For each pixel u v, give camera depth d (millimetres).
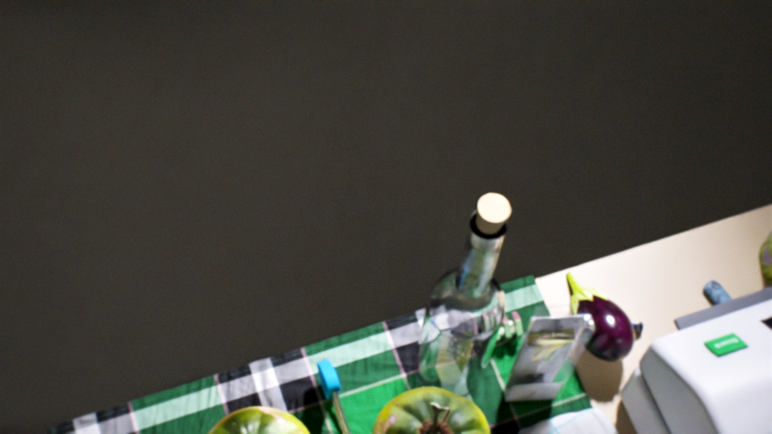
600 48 2281
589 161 2161
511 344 1032
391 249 2059
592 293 1024
